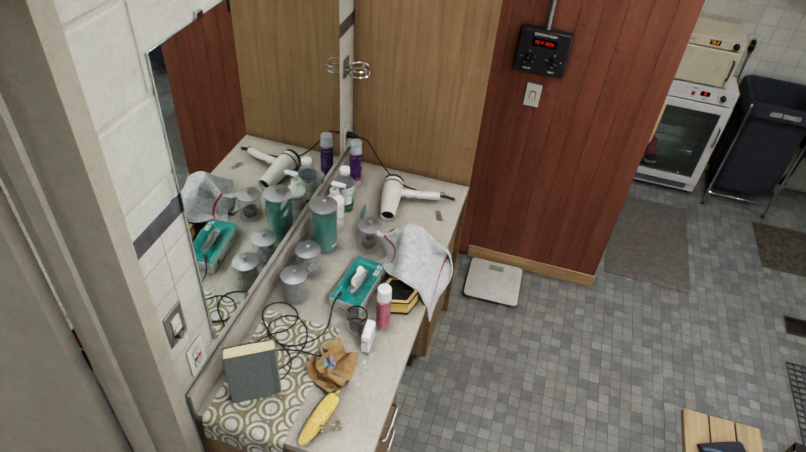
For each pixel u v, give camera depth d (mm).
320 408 1748
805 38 3665
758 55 3805
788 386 3030
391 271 2142
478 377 2935
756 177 3896
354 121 2606
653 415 2848
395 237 2188
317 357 1930
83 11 997
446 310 3229
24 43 924
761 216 4043
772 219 4042
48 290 1425
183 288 1543
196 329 1667
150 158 1274
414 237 2126
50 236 1222
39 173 1123
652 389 2957
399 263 2109
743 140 3770
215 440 1841
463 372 2950
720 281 3559
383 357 1950
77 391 1673
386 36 2308
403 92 2445
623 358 3085
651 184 4234
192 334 1651
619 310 3329
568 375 2983
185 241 1496
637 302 3383
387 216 2443
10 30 915
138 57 1163
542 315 3260
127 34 1112
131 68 1146
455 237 2873
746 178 3921
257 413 1768
